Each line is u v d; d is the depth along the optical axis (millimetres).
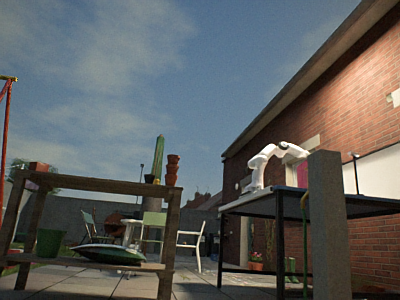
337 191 1293
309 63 4343
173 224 2008
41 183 2135
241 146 8196
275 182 5706
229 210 3104
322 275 1192
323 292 1167
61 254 5965
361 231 3281
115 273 3734
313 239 1296
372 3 3174
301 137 4969
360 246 3259
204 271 5046
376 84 3357
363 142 3458
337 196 1285
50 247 1969
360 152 3487
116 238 8676
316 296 1209
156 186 2064
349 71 3906
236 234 7756
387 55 3227
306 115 4907
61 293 2128
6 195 8746
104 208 11114
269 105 5698
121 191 2363
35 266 3552
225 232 8840
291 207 2772
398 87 3015
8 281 2385
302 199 1453
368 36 3592
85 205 11001
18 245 7321
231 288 3232
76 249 1917
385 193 2594
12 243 7828
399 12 3123
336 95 4136
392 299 1901
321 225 1251
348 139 3744
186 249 11281
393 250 2796
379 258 2955
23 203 10087
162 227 4889
